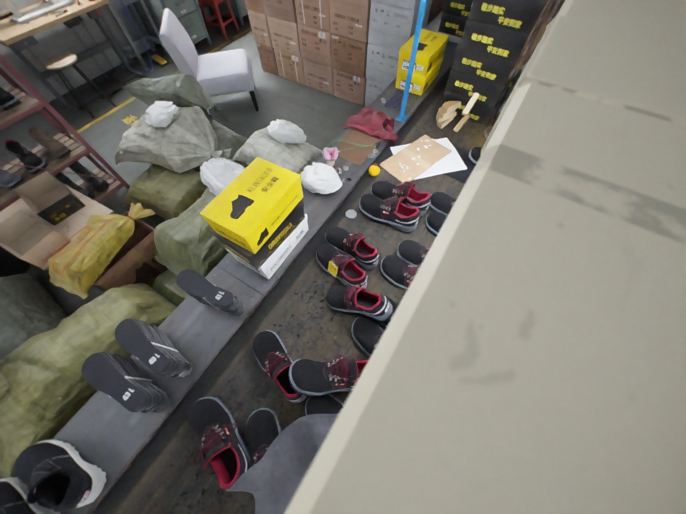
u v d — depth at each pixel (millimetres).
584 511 63
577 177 115
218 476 792
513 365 79
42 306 1747
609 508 64
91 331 1242
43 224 1668
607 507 64
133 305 1361
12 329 1547
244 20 4179
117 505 837
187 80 2044
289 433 857
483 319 86
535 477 67
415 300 91
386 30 2348
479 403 75
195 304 1154
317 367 878
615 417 73
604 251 98
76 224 1667
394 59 2487
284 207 1028
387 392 76
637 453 69
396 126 1711
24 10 2663
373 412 74
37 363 1136
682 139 126
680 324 84
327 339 1076
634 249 98
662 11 193
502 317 86
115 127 2938
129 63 3587
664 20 186
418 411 74
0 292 1675
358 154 1586
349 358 897
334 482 67
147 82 2109
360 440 71
